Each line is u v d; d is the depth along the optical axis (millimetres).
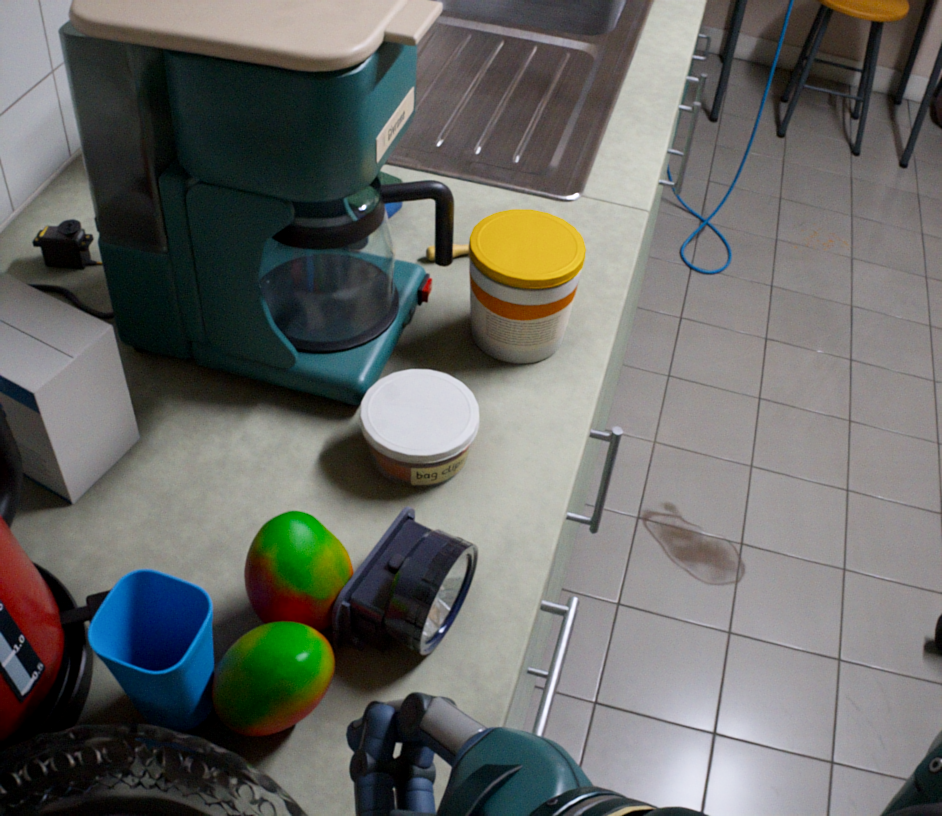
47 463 719
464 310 929
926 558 1903
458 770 329
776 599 1817
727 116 3025
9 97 926
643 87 1252
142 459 781
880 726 1646
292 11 647
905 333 2372
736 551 1886
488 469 800
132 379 840
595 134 1154
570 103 1216
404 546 681
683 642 1743
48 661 599
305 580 634
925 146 3019
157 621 623
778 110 3083
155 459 782
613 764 1576
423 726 372
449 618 695
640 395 2158
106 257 781
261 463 788
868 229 2665
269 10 647
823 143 2965
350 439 811
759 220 2648
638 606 1789
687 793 1548
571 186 1076
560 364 889
